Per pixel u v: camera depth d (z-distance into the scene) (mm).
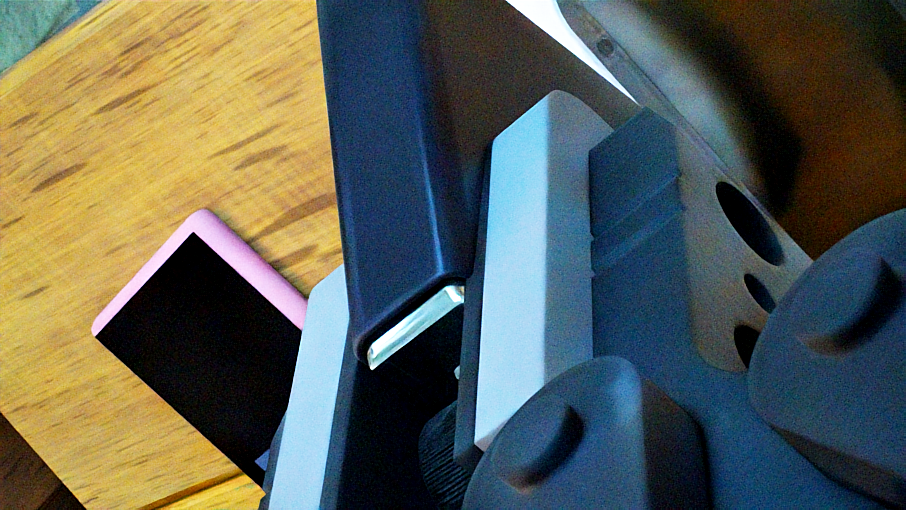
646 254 119
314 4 516
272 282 574
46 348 649
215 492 655
